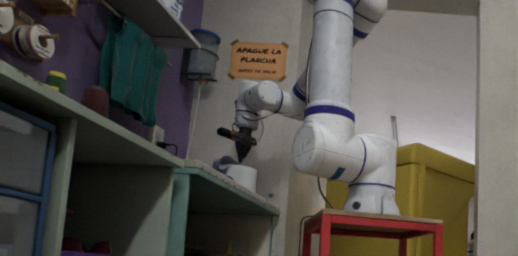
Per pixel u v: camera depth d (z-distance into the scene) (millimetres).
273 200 2147
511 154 2293
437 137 5620
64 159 839
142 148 1062
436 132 5435
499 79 2334
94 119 880
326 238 1251
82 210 1191
